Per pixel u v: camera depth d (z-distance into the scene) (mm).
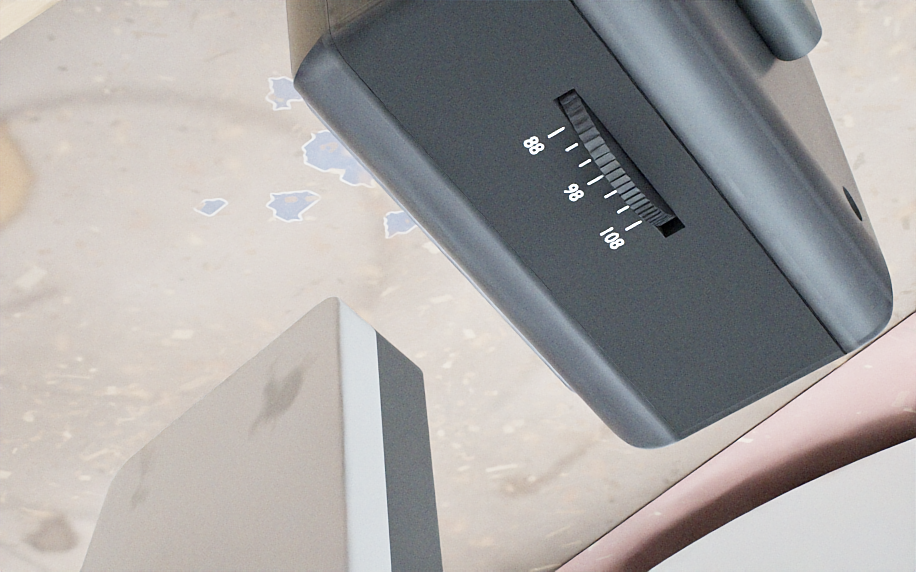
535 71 199
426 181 206
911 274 384
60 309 369
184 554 120
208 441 128
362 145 204
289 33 206
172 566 120
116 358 378
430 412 395
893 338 394
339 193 359
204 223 360
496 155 205
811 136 223
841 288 221
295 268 369
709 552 403
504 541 420
